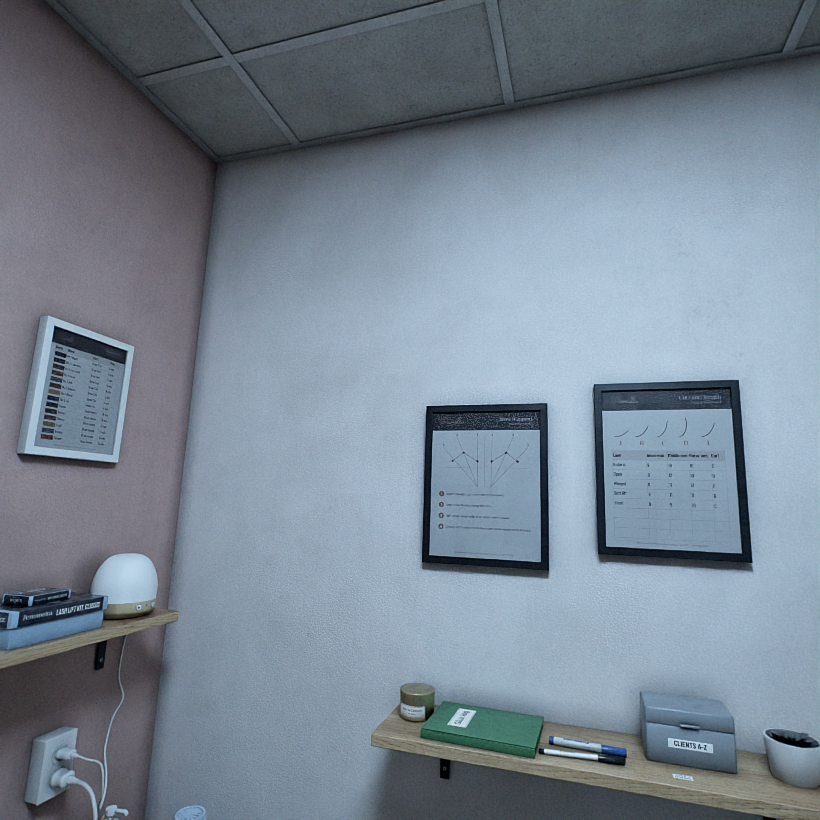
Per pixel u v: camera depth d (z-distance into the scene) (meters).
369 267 1.409
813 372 1.064
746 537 1.028
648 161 1.241
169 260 1.434
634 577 1.092
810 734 0.962
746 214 1.156
